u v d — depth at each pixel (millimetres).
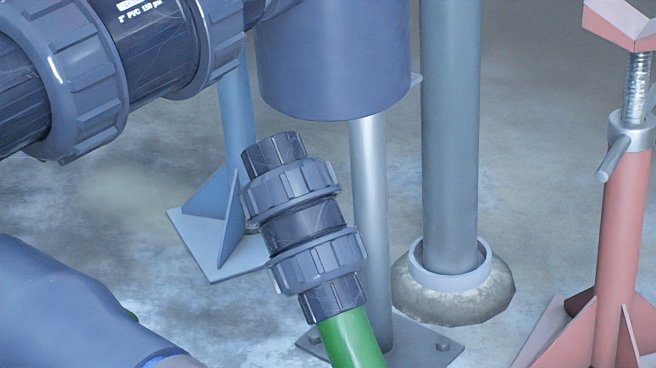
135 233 1336
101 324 426
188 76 719
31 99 631
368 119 956
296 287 845
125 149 1512
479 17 1016
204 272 1250
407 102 1576
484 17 1809
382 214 1017
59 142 653
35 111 635
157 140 1528
